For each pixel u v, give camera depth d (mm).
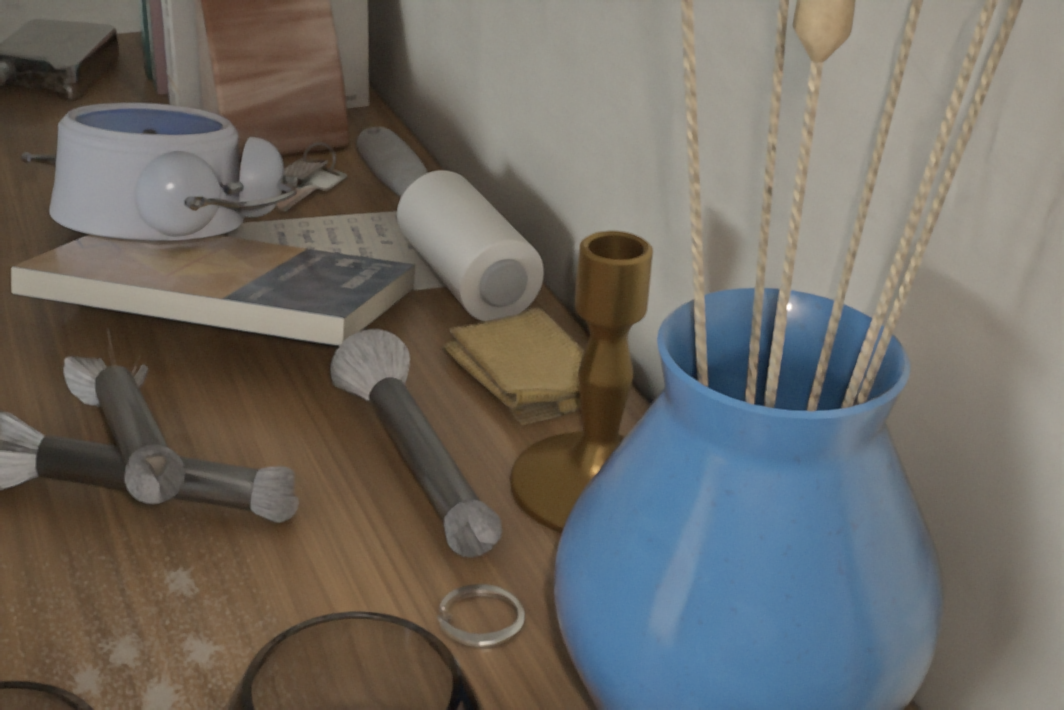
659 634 484
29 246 909
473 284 834
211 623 628
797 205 417
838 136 596
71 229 931
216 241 885
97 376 731
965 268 537
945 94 531
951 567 575
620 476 509
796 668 475
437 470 689
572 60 820
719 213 697
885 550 485
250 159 898
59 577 649
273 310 769
